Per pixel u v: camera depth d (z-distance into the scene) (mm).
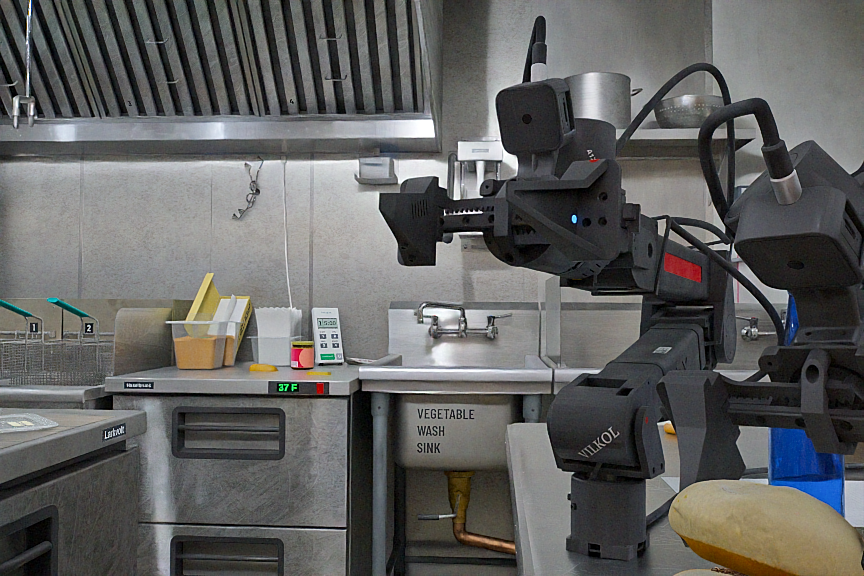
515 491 904
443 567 3058
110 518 1373
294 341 2670
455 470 2470
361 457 2500
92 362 2642
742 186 2929
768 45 3029
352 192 3127
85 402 2215
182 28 2803
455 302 3076
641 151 3052
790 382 410
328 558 2259
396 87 2933
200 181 3172
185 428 2299
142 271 3178
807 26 3021
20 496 1110
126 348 2468
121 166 3198
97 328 2457
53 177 3217
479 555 3048
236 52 2853
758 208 376
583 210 498
